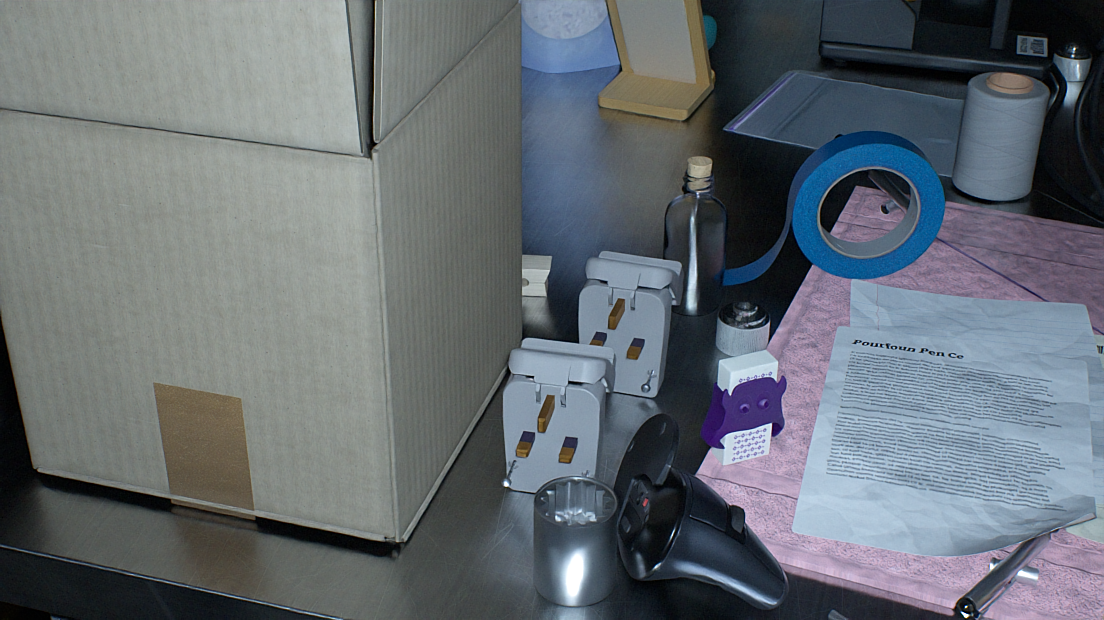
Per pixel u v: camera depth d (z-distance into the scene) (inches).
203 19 23.66
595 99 48.74
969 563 27.99
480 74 28.92
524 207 41.64
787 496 29.78
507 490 30.17
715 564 26.22
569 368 28.55
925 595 27.23
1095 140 42.48
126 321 27.59
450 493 30.07
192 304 26.91
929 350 34.57
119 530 28.97
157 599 27.94
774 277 38.14
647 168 43.99
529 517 29.40
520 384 28.79
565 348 30.15
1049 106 48.44
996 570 26.27
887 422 31.95
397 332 26.50
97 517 29.32
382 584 27.62
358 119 23.96
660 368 32.75
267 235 25.64
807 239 37.09
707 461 30.81
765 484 30.12
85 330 28.01
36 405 29.40
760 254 39.25
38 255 27.42
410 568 28.02
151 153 25.50
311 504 28.52
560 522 26.35
